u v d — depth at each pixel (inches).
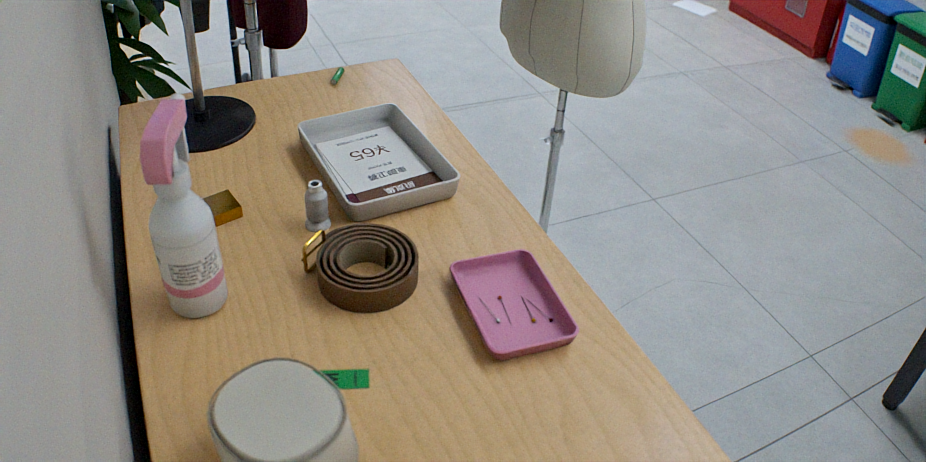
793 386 69.87
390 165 34.24
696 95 122.49
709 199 96.62
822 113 121.25
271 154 35.07
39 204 16.81
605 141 107.45
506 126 109.34
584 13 50.77
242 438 19.07
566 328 26.17
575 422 23.09
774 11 147.57
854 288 82.76
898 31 114.60
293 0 67.56
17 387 11.46
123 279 31.98
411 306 27.11
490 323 26.38
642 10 51.89
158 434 21.61
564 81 55.27
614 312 78.00
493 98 116.50
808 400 68.33
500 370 24.79
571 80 54.74
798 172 104.03
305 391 20.58
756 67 135.13
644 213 93.13
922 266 86.90
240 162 34.39
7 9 16.02
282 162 34.54
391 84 41.66
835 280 83.87
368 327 26.11
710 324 77.00
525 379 24.51
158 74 119.46
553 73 55.59
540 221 69.22
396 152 35.19
